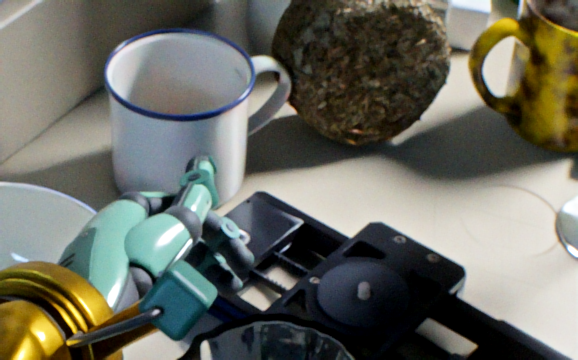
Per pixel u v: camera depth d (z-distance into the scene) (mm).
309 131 792
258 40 848
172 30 734
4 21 709
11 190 658
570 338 666
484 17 830
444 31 734
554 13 776
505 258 710
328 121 747
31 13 724
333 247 696
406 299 636
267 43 840
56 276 445
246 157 775
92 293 448
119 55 722
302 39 724
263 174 763
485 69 839
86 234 502
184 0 859
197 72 751
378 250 668
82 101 817
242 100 688
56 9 742
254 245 691
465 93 820
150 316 378
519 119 776
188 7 868
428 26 724
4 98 743
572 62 719
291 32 734
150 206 532
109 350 433
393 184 756
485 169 765
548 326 673
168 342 670
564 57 719
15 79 743
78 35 774
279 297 645
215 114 679
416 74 744
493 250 715
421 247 666
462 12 831
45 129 797
